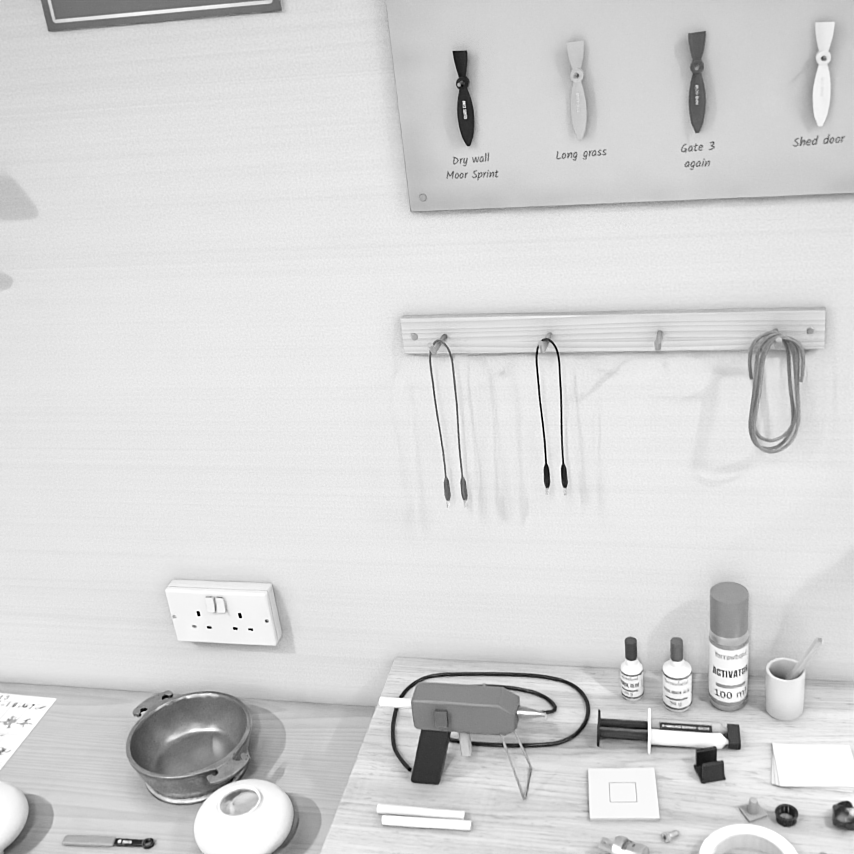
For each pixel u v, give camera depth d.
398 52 1.160
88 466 1.511
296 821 1.419
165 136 1.271
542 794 1.293
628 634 1.446
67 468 1.520
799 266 1.184
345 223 1.272
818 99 1.085
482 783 1.319
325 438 1.409
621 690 1.422
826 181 1.127
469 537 1.430
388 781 1.338
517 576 1.442
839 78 1.081
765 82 1.097
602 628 1.450
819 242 1.168
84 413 1.472
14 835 1.400
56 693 1.699
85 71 1.256
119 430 1.472
